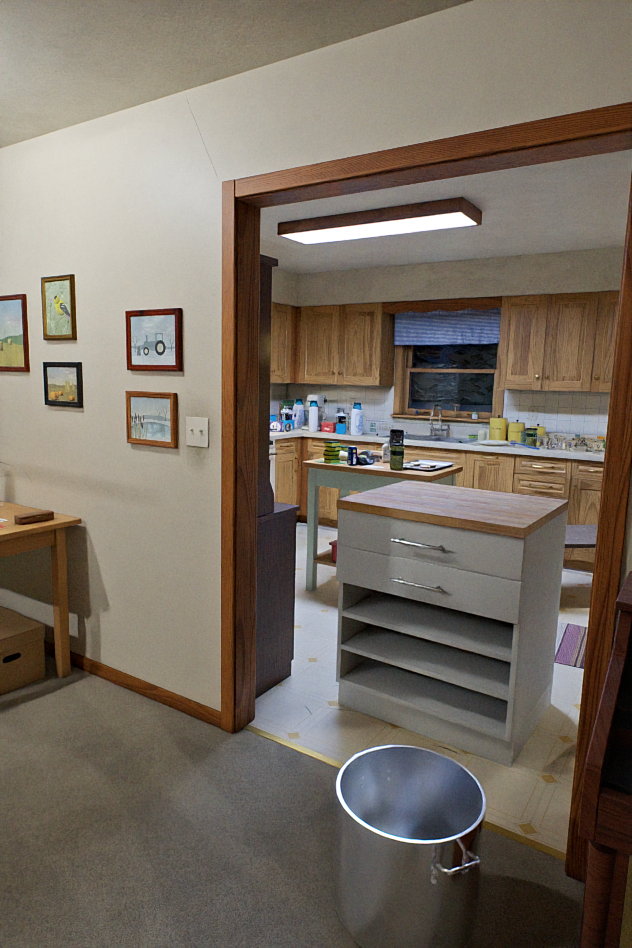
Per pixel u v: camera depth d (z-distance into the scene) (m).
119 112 2.434
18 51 1.999
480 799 1.624
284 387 6.676
